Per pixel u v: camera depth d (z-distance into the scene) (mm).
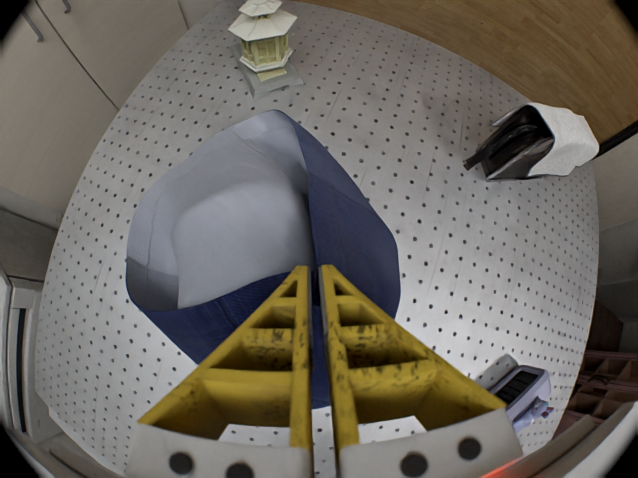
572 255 353
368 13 423
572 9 169
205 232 124
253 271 118
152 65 639
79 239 299
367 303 73
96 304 282
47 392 225
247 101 364
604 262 814
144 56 581
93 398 245
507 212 356
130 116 349
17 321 245
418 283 323
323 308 72
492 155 307
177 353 283
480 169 368
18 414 178
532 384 234
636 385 333
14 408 172
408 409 55
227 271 117
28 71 220
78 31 297
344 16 431
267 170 168
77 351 260
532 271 339
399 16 404
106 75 482
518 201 363
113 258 299
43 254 458
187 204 143
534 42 294
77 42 317
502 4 263
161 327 128
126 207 316
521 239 349
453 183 358
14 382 201
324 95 375
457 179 360
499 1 261
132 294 150
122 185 323
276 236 132
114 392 255
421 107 384
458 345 308
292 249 136
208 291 117
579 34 203
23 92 237
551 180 383
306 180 250
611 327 1149
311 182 164
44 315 261
